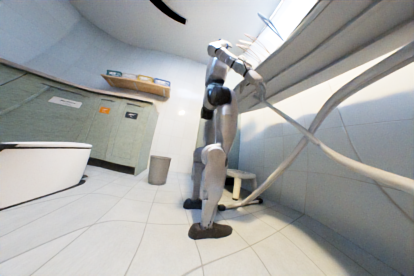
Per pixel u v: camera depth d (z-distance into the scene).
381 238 0.304
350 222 0.329
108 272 0.170
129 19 1.109
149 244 0.214
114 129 0.838
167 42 1.468
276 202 0.638
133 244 0.205
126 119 0.909
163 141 1.476
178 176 1.233
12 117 0.607
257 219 0.431
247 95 0.681
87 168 0.627
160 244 0.223
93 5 1.111
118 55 1.308
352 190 0.328
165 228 0.307
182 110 1.670
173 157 1.497
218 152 0.356
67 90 0.667
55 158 0.343
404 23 0.251
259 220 0.419
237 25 1.075
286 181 0.619
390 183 0.164
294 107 0.656
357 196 0.322
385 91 0.329
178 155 1.531
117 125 0.856
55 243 0.215
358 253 0.300
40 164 0.329
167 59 1.701
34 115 0.627
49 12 1.064
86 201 0.316
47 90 0.667
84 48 1.144
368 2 0.221
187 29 1.213
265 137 0.909
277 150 0.759
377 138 0.315
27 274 0.188
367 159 0.318
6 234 0.250
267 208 0.555
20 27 0.965
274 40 0.847
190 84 1.808
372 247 0.311
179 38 1.394
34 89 0.648
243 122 1.292
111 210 0.299
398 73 0.329
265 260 0.210
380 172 0.169
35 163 0.326
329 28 0.238
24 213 0.292
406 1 0.231
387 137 0.307
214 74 0.521
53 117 0.647
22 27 0.970
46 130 0.627
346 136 0.355
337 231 0.345
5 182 0.311
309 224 0.353
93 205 0.302
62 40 1.090
